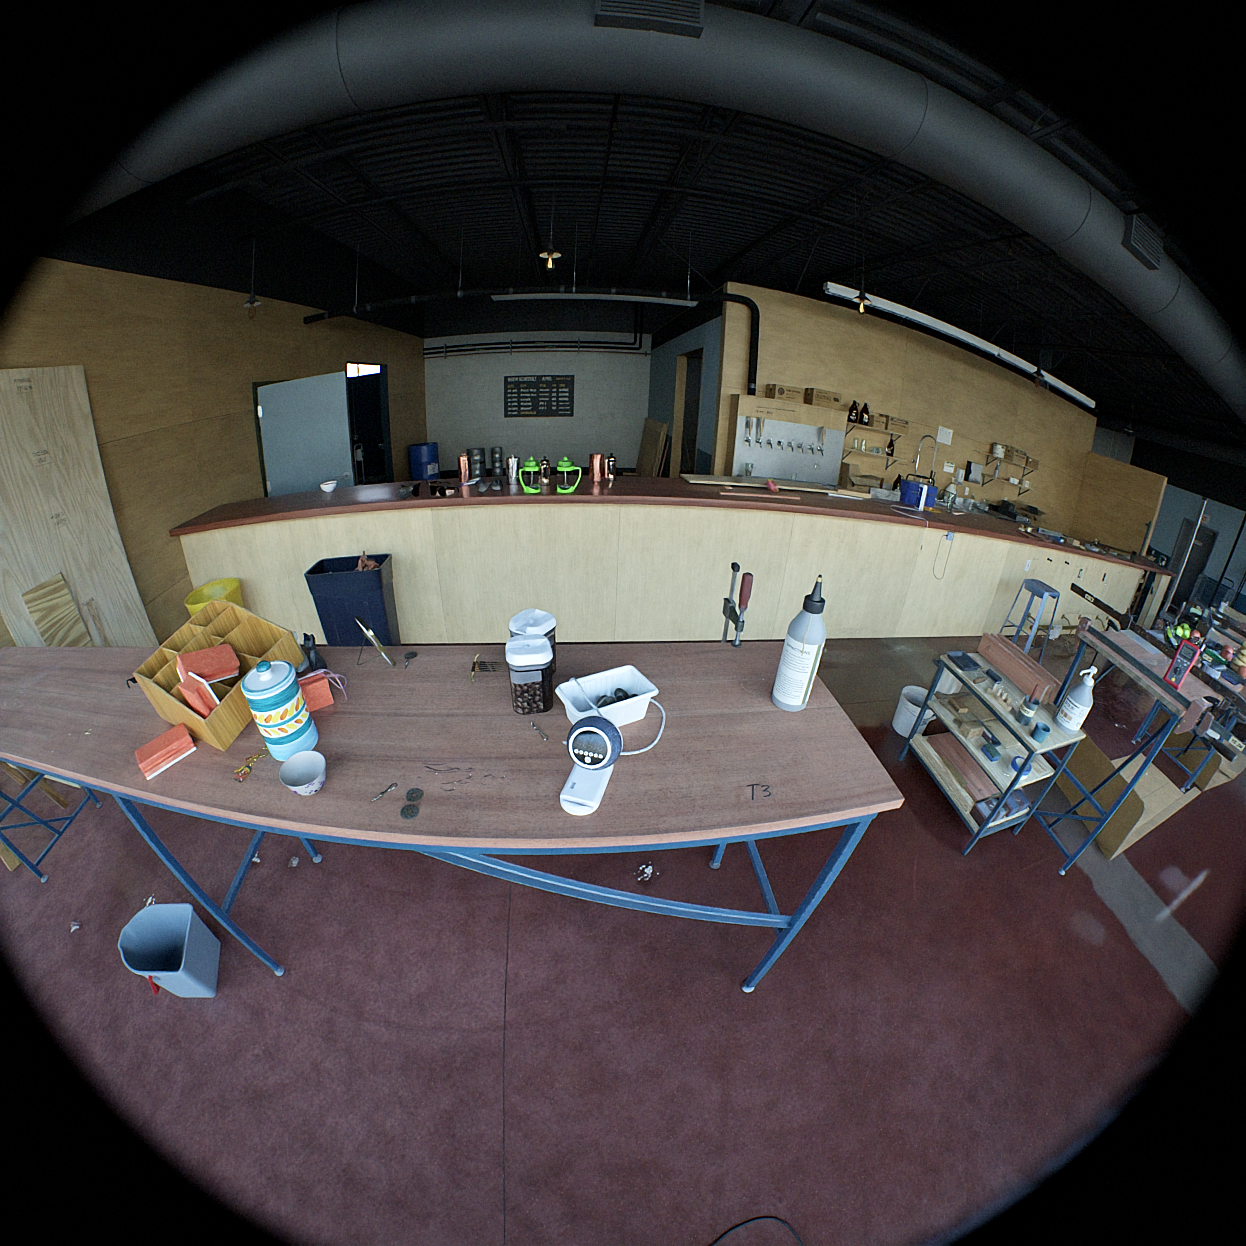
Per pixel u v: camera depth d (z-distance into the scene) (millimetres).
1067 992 940
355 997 1141
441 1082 939
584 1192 669
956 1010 1053
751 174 2893
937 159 1048
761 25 707
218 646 840
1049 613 3740
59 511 1347
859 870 1717
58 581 1372
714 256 5716
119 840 1347
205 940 1043
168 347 1994
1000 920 1343
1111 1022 753
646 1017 1217
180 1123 526
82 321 1188
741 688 1093
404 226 4007
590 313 8267
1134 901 1158
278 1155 571
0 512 961
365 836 680
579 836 711
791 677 976
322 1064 884
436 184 3043
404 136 1659
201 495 2804
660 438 7699
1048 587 3020
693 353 5982
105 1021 664
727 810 766
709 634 3451
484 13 645
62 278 955
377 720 926
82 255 1012
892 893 1588
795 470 4849
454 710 977
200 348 2354
